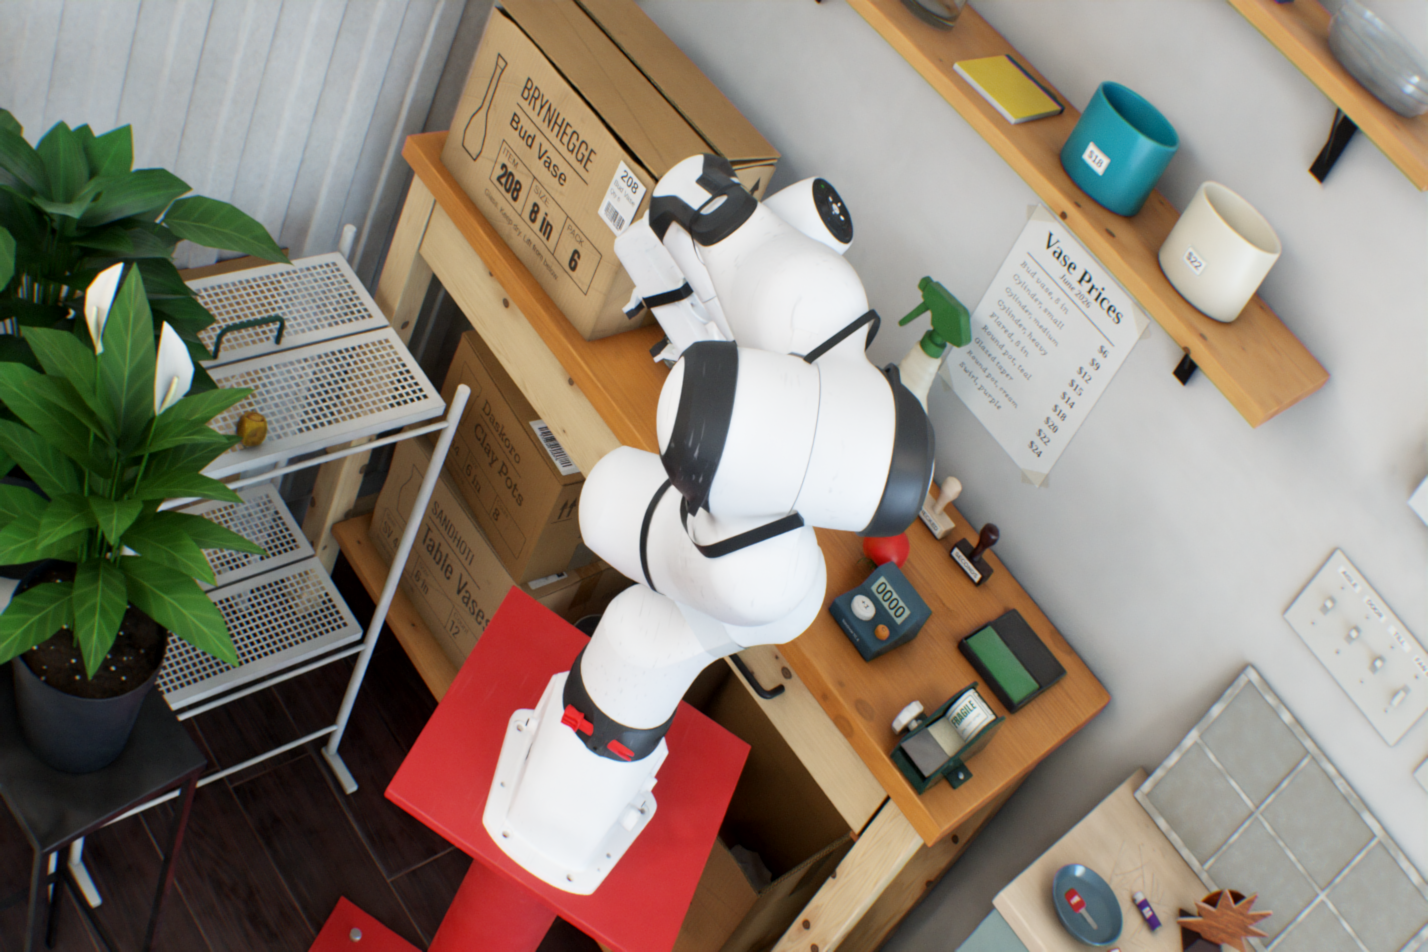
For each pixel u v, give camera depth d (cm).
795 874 207.2
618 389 194.1
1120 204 165.8
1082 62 183.8
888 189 209.3
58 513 121.3
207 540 133.7
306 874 231.8
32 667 136.9
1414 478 163.5
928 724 172.8
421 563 244.3
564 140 191.8
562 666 173.7
